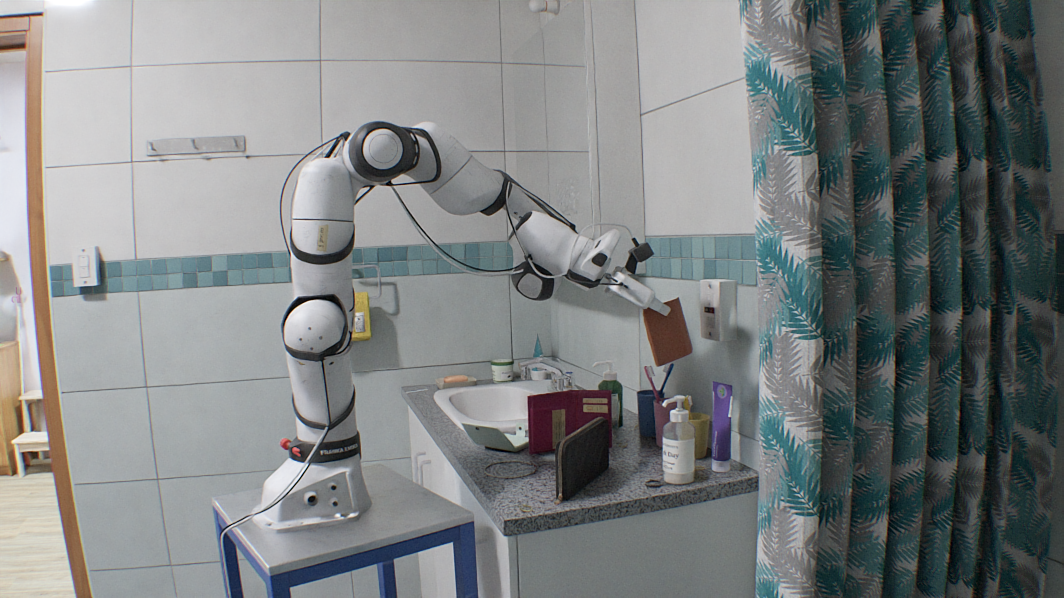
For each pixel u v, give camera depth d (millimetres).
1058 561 716
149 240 2063
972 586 699
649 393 1673
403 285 2308
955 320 668
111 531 2083
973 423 703
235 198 2132
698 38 1441
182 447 2137
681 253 1589
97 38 1960
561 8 2091
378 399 2312
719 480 1304
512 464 1470
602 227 1716
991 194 739
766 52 597
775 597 621
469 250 2362
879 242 637
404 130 1201
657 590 1284
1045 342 731
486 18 2316
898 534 683
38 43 1918
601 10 1673
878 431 649
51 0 1903
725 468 1348
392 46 2234
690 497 1269
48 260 1972
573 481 1264
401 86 2254
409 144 1194
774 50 593
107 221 2020
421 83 2272
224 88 2093
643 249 1258
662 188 1651
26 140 1940
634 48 1706
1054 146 706
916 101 638
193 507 2159
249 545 1108
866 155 639
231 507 1275
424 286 2328
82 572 2074
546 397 1544
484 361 2407
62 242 1982
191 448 2146
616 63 1695
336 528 1180
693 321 1558
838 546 639
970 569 701
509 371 2322
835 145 618
